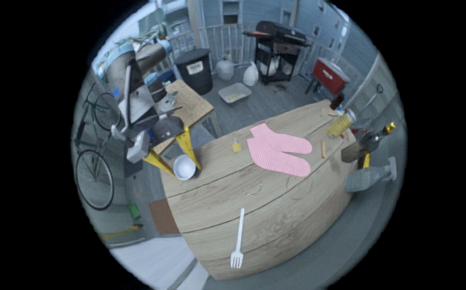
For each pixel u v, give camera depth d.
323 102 0.439
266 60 1.208
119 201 0.617
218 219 0.247
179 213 0.246
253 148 0.326
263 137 0.337
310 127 0.367
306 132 0.357
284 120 0.377
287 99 1.463
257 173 0.301
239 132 0.355
